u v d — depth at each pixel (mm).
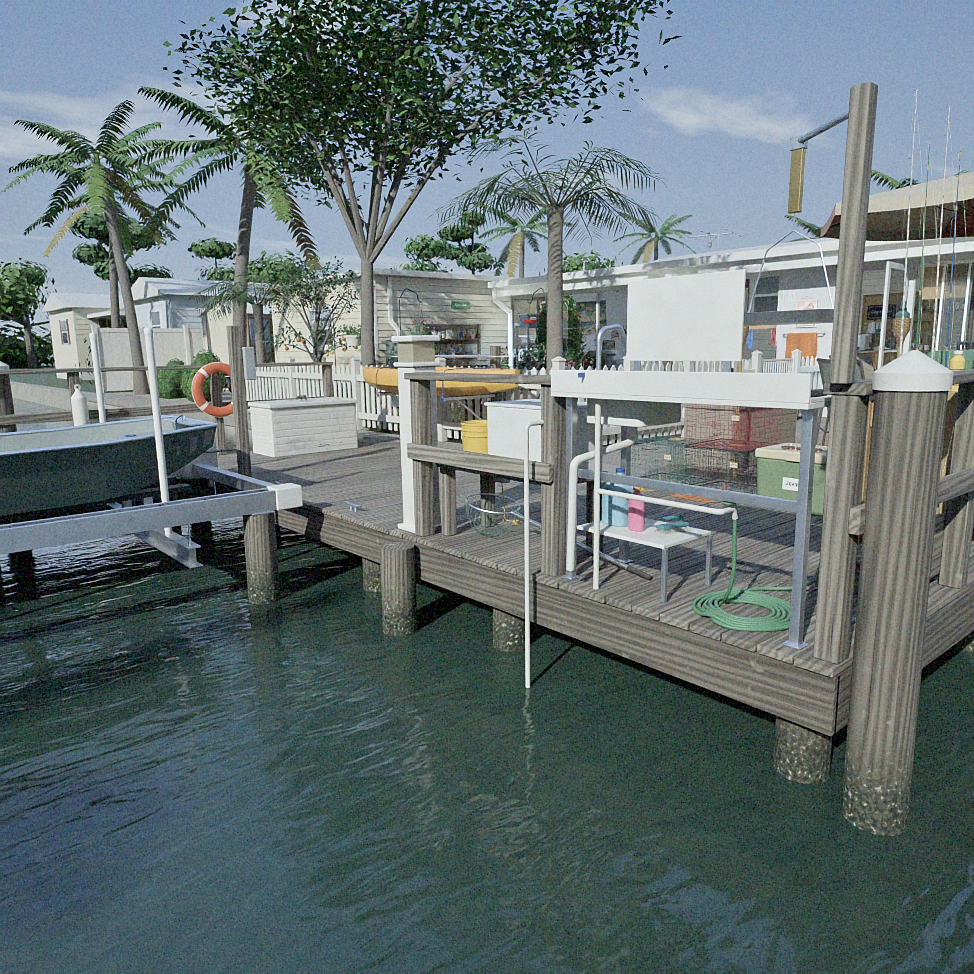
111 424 5852
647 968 2022
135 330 19696
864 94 2222
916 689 2467
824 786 2831
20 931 2194
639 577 3578
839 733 3211
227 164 14523
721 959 2048
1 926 2215
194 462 6347
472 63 9250
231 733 3292
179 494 6635
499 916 2211
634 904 2250
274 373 12149
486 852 2490
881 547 2403
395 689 3686
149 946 2127
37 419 6970
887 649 2436
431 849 2509
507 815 2683
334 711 3473
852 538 2518
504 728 3292
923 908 2224
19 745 3229
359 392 10285
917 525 2347
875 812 2543
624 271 12849
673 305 2860
